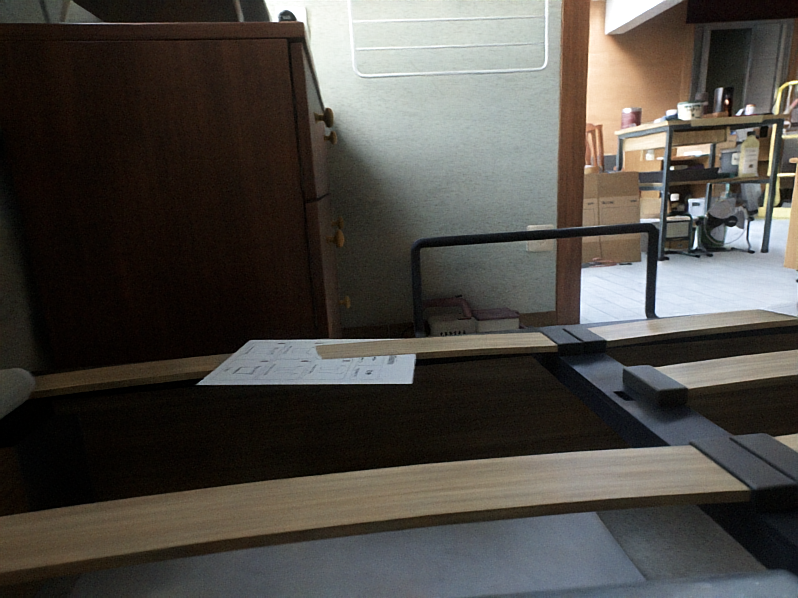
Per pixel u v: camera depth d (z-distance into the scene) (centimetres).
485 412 74.0
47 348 78.8
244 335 78.3
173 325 76.8
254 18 92.3
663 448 36.0
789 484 31.3
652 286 73.3
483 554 48.7
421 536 51.1
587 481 32.1
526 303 169.0
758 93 642.8
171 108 70.3
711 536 67.1
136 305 75.5
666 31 598.3
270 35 69.7
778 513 31.3
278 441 71.4
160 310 76.1
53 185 70.8
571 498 30.4
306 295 78.0
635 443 44.2
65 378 56.3
